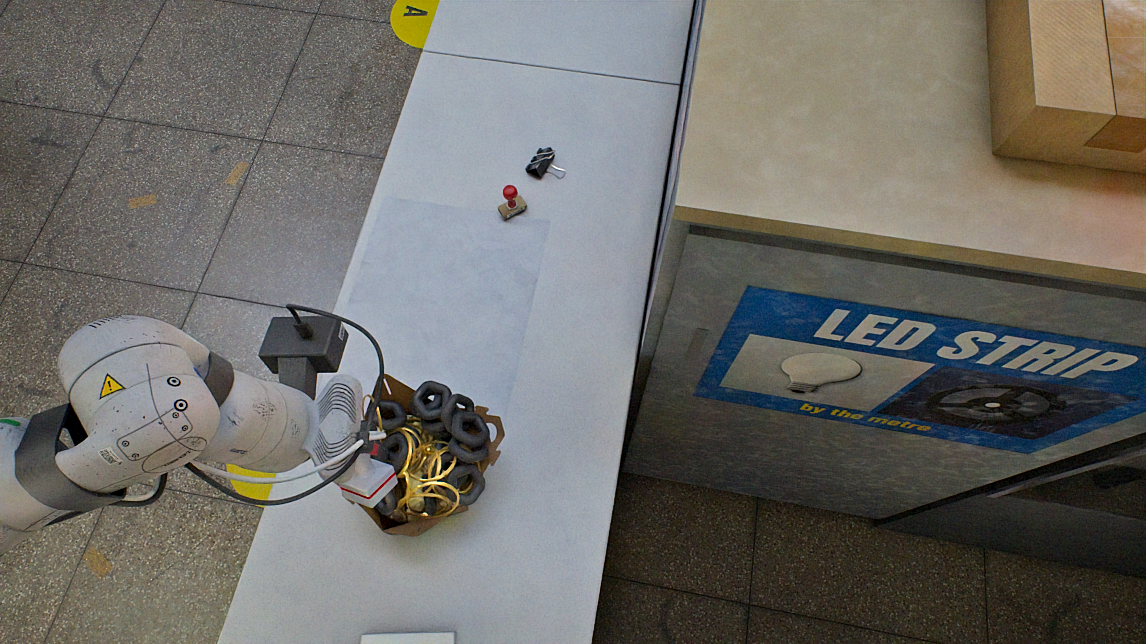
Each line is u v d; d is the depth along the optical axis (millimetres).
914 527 1797
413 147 1252
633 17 1358
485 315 1122
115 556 1914
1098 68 630
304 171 2386
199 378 451
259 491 1971
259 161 2407
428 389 961
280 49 2598
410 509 913
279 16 2661
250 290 2216
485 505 1007
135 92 2535
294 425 566
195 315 2187
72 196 2369
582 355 1092
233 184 2372
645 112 1269
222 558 1905
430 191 1215
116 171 2404
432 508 923
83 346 423
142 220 2326
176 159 2418
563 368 1084
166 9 2688
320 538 995
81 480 411
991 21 734
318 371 650
